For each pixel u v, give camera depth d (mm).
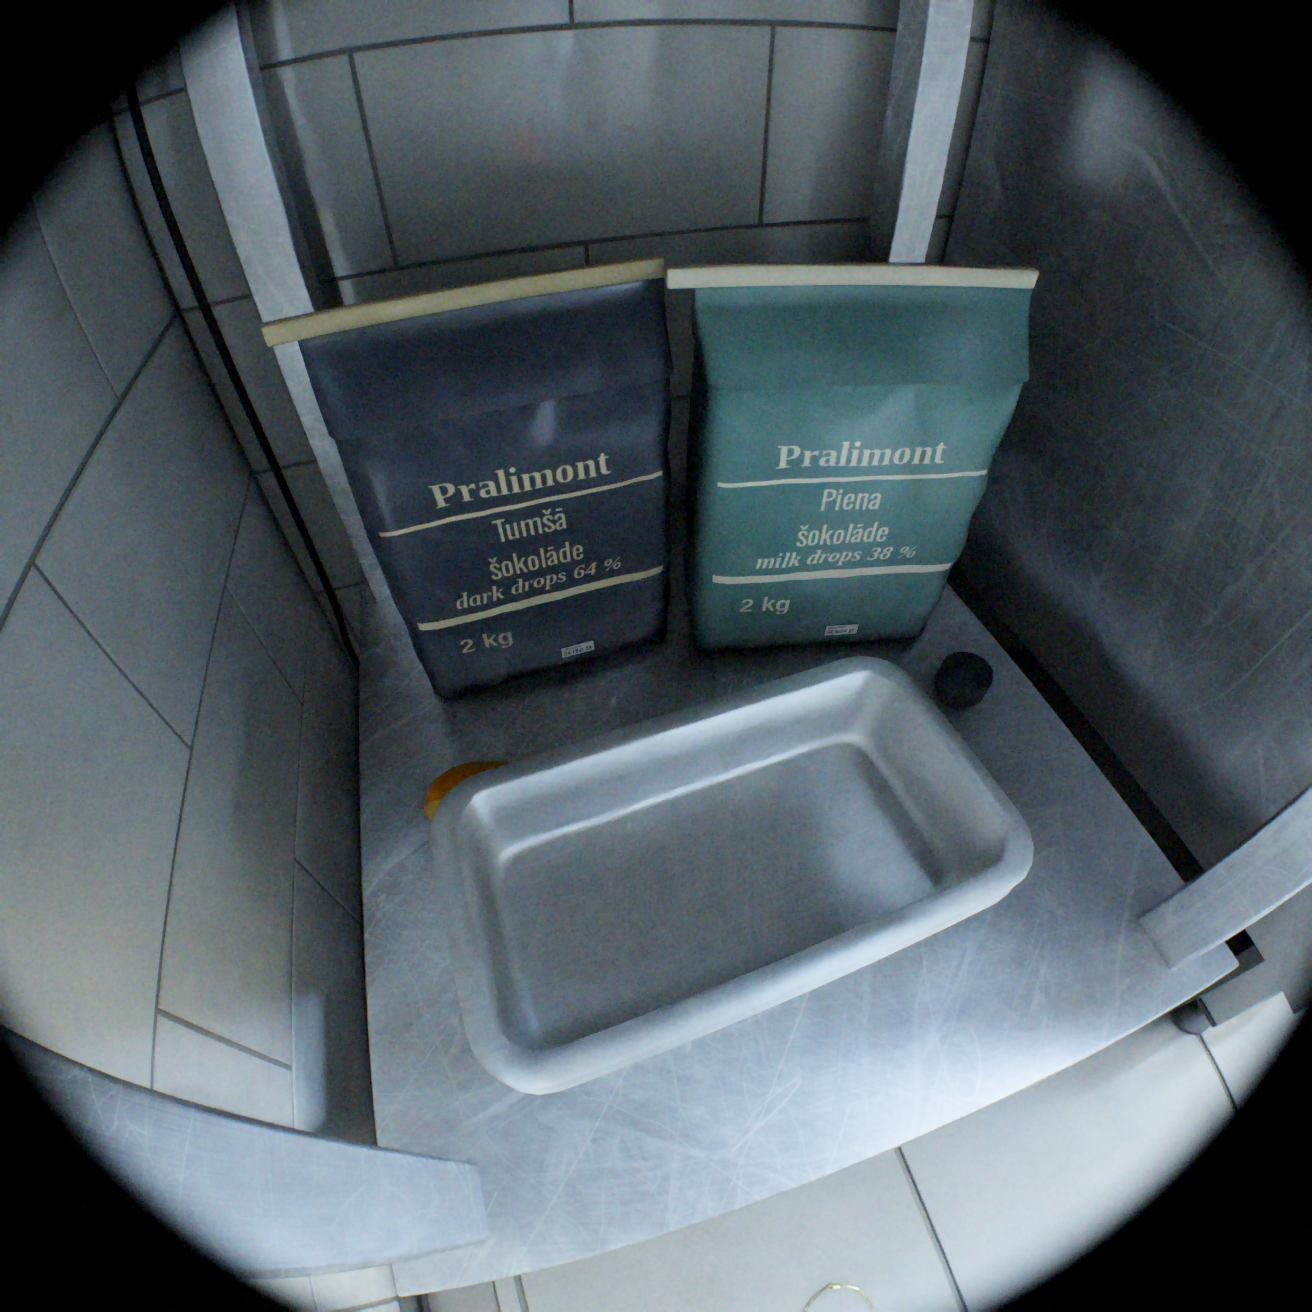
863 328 387
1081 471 499
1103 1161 437
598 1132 338
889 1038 366
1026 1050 356
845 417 402
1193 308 372
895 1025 371
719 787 456
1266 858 304
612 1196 316
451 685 521
